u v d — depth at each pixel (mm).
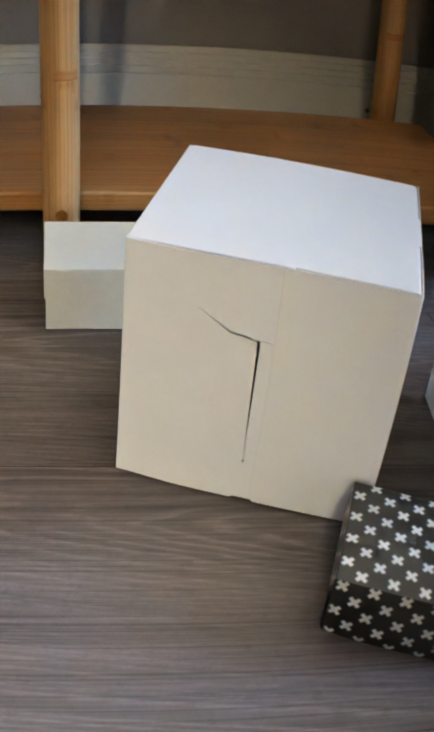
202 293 425
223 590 443
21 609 439
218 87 978
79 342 629
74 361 610
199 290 425
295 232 430
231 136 808
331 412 436
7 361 612
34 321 653
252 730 375
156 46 959
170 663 408
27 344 629
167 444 491
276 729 374
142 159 755
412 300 382
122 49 965
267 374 438
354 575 395
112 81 982
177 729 379
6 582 453
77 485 510
